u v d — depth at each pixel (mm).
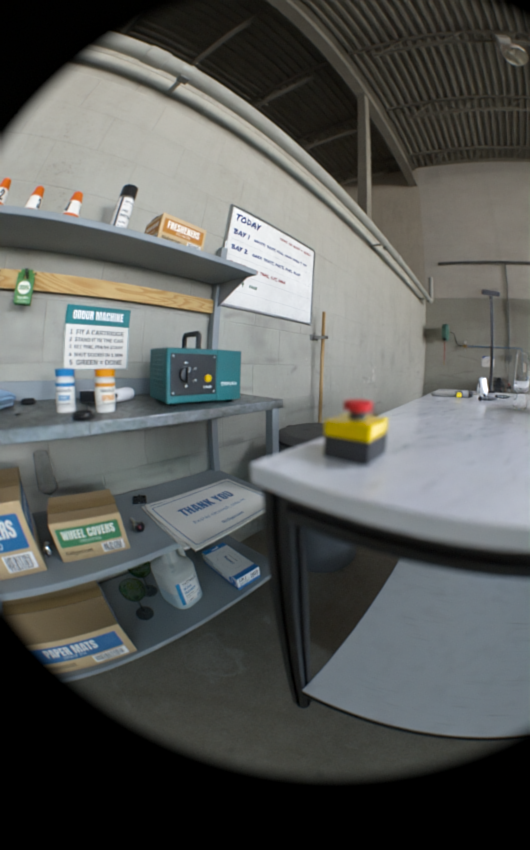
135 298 775
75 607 295
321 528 282
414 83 2573
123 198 543
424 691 304
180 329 997
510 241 4307
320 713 330
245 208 1212
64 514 368
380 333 3001
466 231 4755
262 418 1466
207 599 694
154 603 582
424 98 2882
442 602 655
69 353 588
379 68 2333
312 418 1903
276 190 1389
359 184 2754
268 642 636
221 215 1090
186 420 617
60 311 544
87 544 380
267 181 1311
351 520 263
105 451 711
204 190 972
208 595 717
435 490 260
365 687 344
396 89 2785
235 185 1121
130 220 710
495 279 4546
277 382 1563
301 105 3337
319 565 1095
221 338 1194
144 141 628
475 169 4457
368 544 252
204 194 978
